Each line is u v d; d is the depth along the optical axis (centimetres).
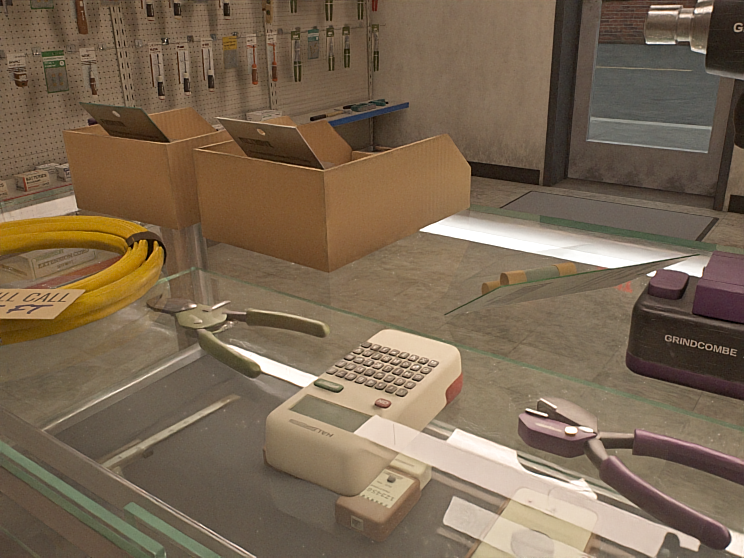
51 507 34.9
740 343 38.7
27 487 36.0
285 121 83.2
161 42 344.6
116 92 330.1
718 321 39.3
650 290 42.6
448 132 473.6
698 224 363.9
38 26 293.9
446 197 73.0
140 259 57.1
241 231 65.7
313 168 57.7
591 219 376.0
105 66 322.7
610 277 48.8
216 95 379.8
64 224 66.3
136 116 71.1
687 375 40.9
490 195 427.4
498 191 435.5
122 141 72.2
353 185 60.1
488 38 434.9
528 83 429.1
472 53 444.5
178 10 332.7
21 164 300.2
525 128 439.9
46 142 307.2
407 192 67.0
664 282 42.6
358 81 479.0
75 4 293.4
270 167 60.4
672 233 351.4
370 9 478.2
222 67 379.2
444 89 464.7
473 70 447.9
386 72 487.2
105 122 75.7
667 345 40.9
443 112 470.8
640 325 41.5
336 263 60.6
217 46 373.4
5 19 282.5
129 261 55.5
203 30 363.8
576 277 44.9
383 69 487.8
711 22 35.3
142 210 74.2
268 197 61.8
